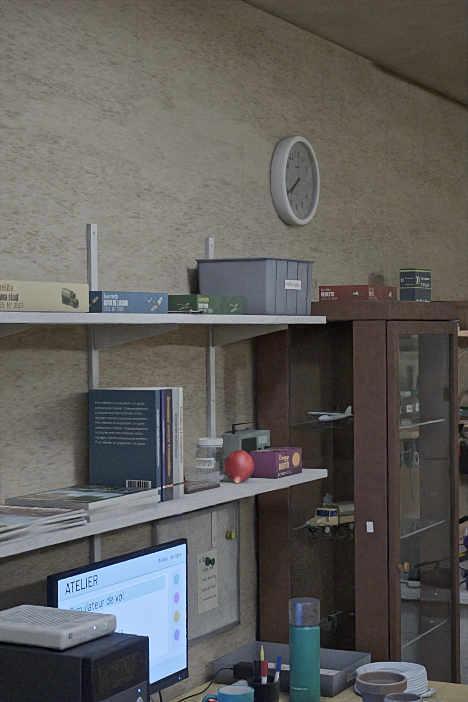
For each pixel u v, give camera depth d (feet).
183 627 9.590
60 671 7.057
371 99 14.505
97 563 8.633
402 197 15.334
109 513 8.500
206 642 11.204
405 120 15.429
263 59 12.187
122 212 10.073
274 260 10.602
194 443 11.035
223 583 11.404
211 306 9.876
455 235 17.011
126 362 10.116
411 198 15.596
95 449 9.390
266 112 12.238
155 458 9.169
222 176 11.482
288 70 12.655
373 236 14.544
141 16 10.323
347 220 13.906
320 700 10.525
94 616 7.454
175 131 10.777
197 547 11.006
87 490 8.981
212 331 11.217
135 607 9.016
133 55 10.218
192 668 10.993
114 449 9.319
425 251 16.015
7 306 7.578
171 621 9.439
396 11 12.260
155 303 9.165
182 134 10.877
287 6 12.031
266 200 12.232
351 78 14.013
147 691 7.443
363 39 13.426
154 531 10.416
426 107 16.063
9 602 8.835
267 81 12.258
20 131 8.957
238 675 10.650
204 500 9.443
